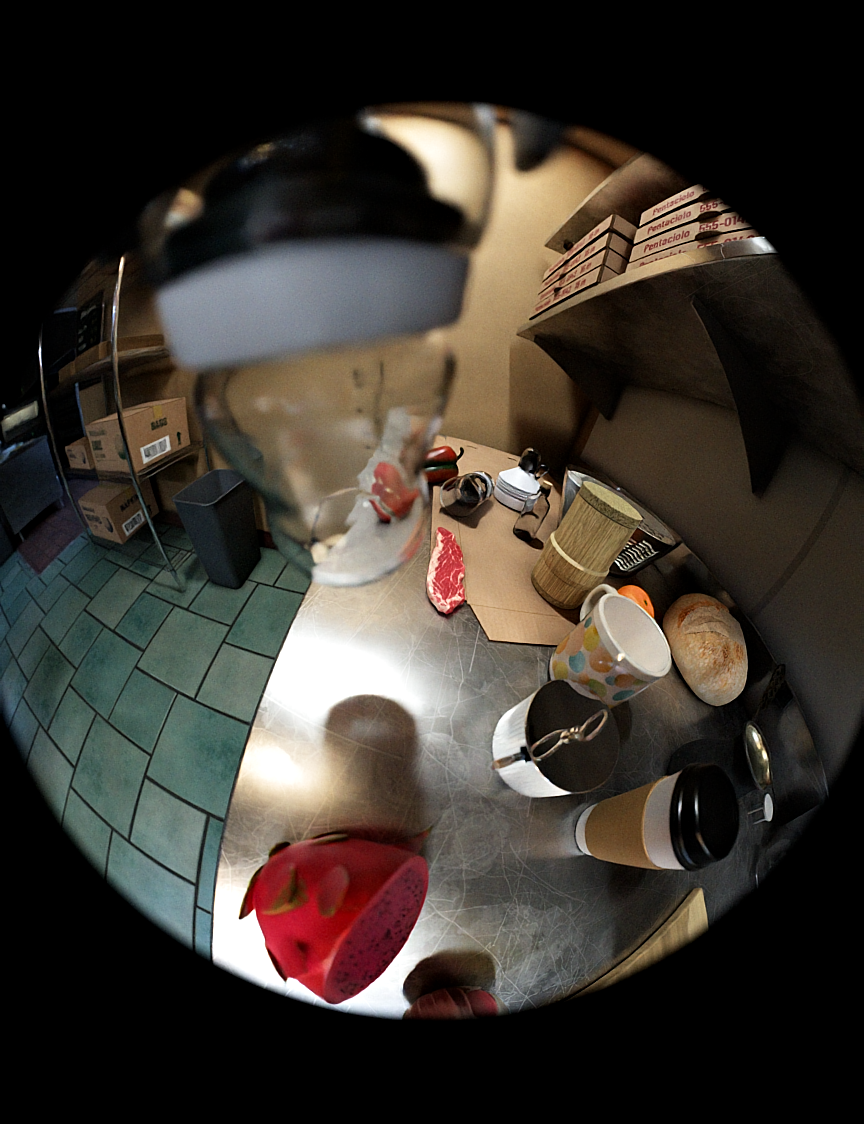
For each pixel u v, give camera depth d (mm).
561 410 921
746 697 194
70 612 486
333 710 150
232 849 55
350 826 93
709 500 378
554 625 264
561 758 111
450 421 988
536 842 97
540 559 303
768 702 90
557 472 968
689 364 257
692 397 387
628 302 204
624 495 461
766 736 121
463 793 124
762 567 235
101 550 864
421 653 206
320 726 139
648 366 397
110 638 592
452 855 89
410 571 281
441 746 149
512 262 521
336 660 181
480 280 589
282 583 1268
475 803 119
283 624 1086
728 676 169
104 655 520
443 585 258
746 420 177
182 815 309
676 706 197
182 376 697
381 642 205
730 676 168
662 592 411
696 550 413
